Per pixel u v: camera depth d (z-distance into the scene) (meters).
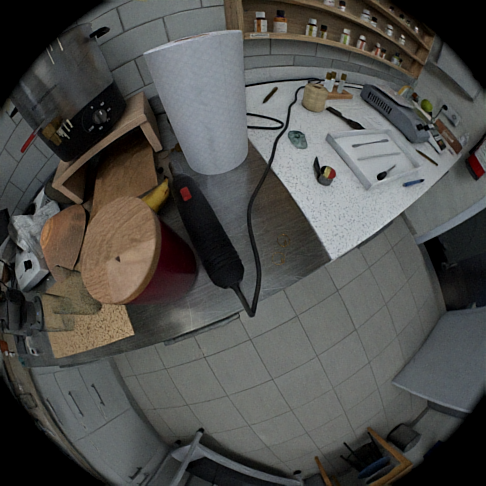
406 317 0.960
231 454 0.655
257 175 0.295
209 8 0.133
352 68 0.416
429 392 0.363
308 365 0.930
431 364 0.565
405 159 0.314
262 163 0.304
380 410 0.695
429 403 0.502
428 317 0.922
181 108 0.166
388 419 0.623
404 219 1.207
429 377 0.478
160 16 0.109
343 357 0.926
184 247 0.208
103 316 0.221
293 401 0.842
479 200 0.370
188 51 0.092
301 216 0.269
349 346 0.948
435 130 0.344
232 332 1.024
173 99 0.152
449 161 0.344
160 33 0.164
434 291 0.988
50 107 0.077
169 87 0.134
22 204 0.248
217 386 0.901
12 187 0.166
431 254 1.102
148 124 0.255
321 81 0.454
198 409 0.831
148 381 0.893
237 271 0.195
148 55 0.089
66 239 0.229
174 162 0.258
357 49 0.260
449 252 0.916
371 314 1.005
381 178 0.275
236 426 0.779
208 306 0.232
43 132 0.082
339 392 0.833
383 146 0.324
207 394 0.879
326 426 0.725
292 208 0.273
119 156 0.340
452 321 0.685
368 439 0.567
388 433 0.531
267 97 0.373
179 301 0.234
